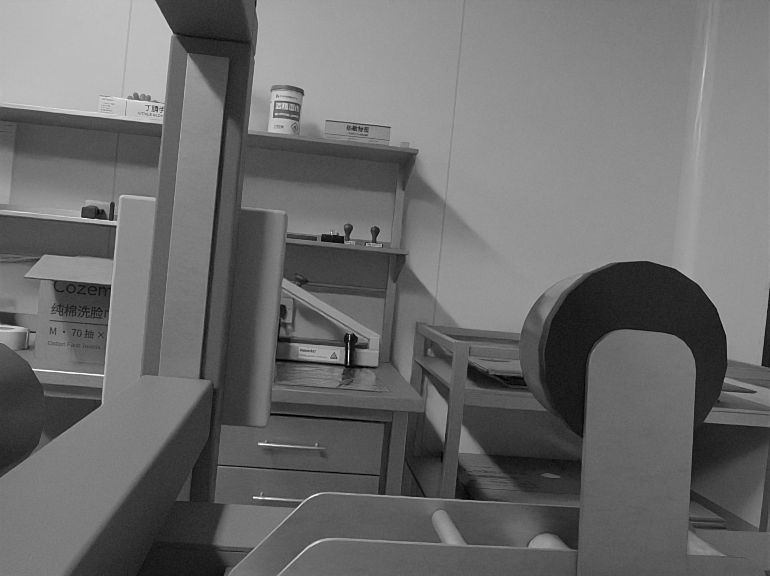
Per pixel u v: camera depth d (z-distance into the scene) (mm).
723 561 399
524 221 2679
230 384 803
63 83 2480
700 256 2669
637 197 2726
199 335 731
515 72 2658
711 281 2582
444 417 2669
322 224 2596
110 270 1884
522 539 465
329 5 2574
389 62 2604
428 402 2660
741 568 400
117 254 785
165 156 729
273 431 1880
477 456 2587
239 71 735
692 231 2727
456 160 2643
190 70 721
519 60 2658
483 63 2643
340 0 2578
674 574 390
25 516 322
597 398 382
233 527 489
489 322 2676
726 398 2238
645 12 2707
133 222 785
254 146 2497
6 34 2453
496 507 463
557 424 2719
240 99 736
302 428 1889
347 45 2586
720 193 2574
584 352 385
